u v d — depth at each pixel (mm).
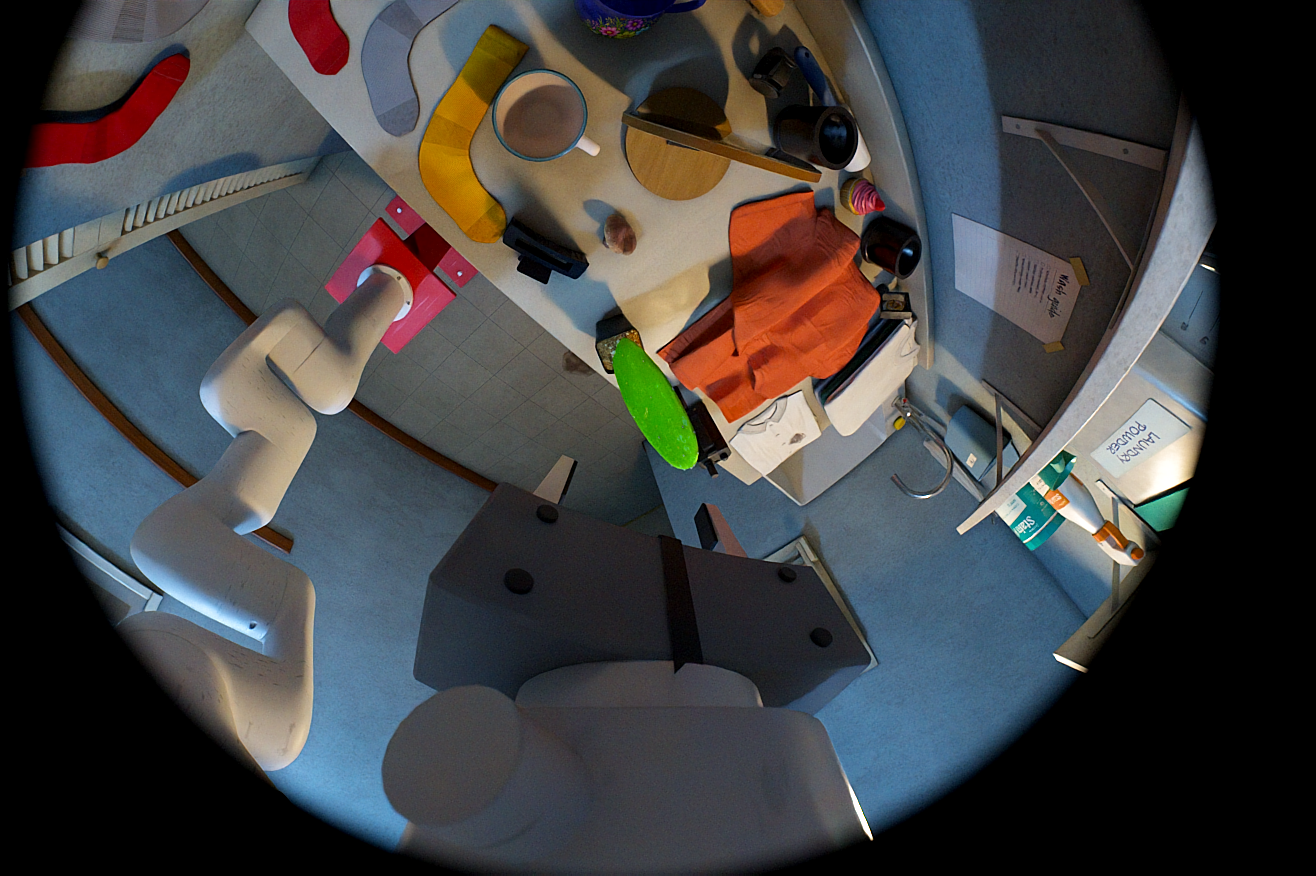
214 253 1000
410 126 345
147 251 679
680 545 80
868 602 705
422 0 279
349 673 517
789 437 767
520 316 1496
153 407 511
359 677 530
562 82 296
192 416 657
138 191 192
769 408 701
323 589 710
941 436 829
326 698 382
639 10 331
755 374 591
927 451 930
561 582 56
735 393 597
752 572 74
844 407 668
